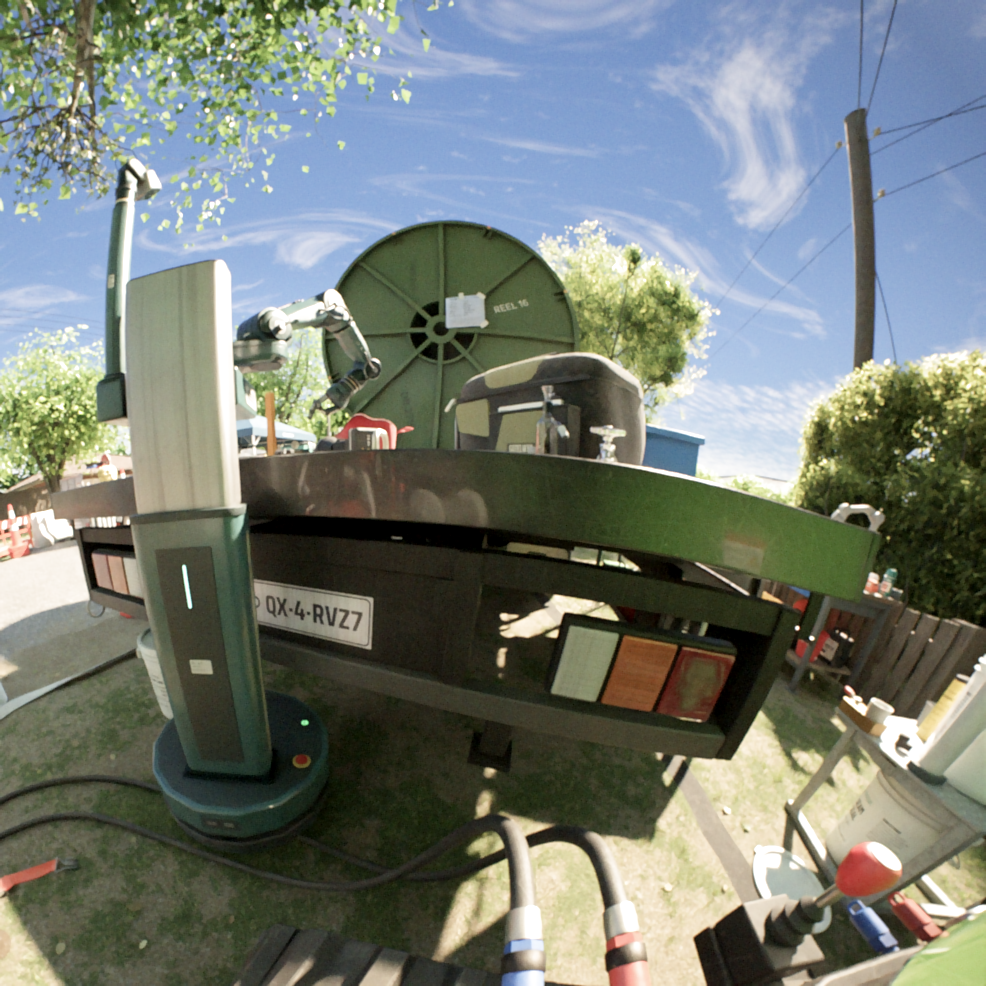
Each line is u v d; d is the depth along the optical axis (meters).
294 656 0.864
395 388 2.725
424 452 0.491
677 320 4.147
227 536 0.584
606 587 0.458
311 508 0.631
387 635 0.739
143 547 0.598
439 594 0.625
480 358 2.255
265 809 0.725
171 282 0.430
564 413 0.505
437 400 2.539
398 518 0.551
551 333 1.860
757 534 0.228
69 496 1.147
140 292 0.436
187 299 0.443
